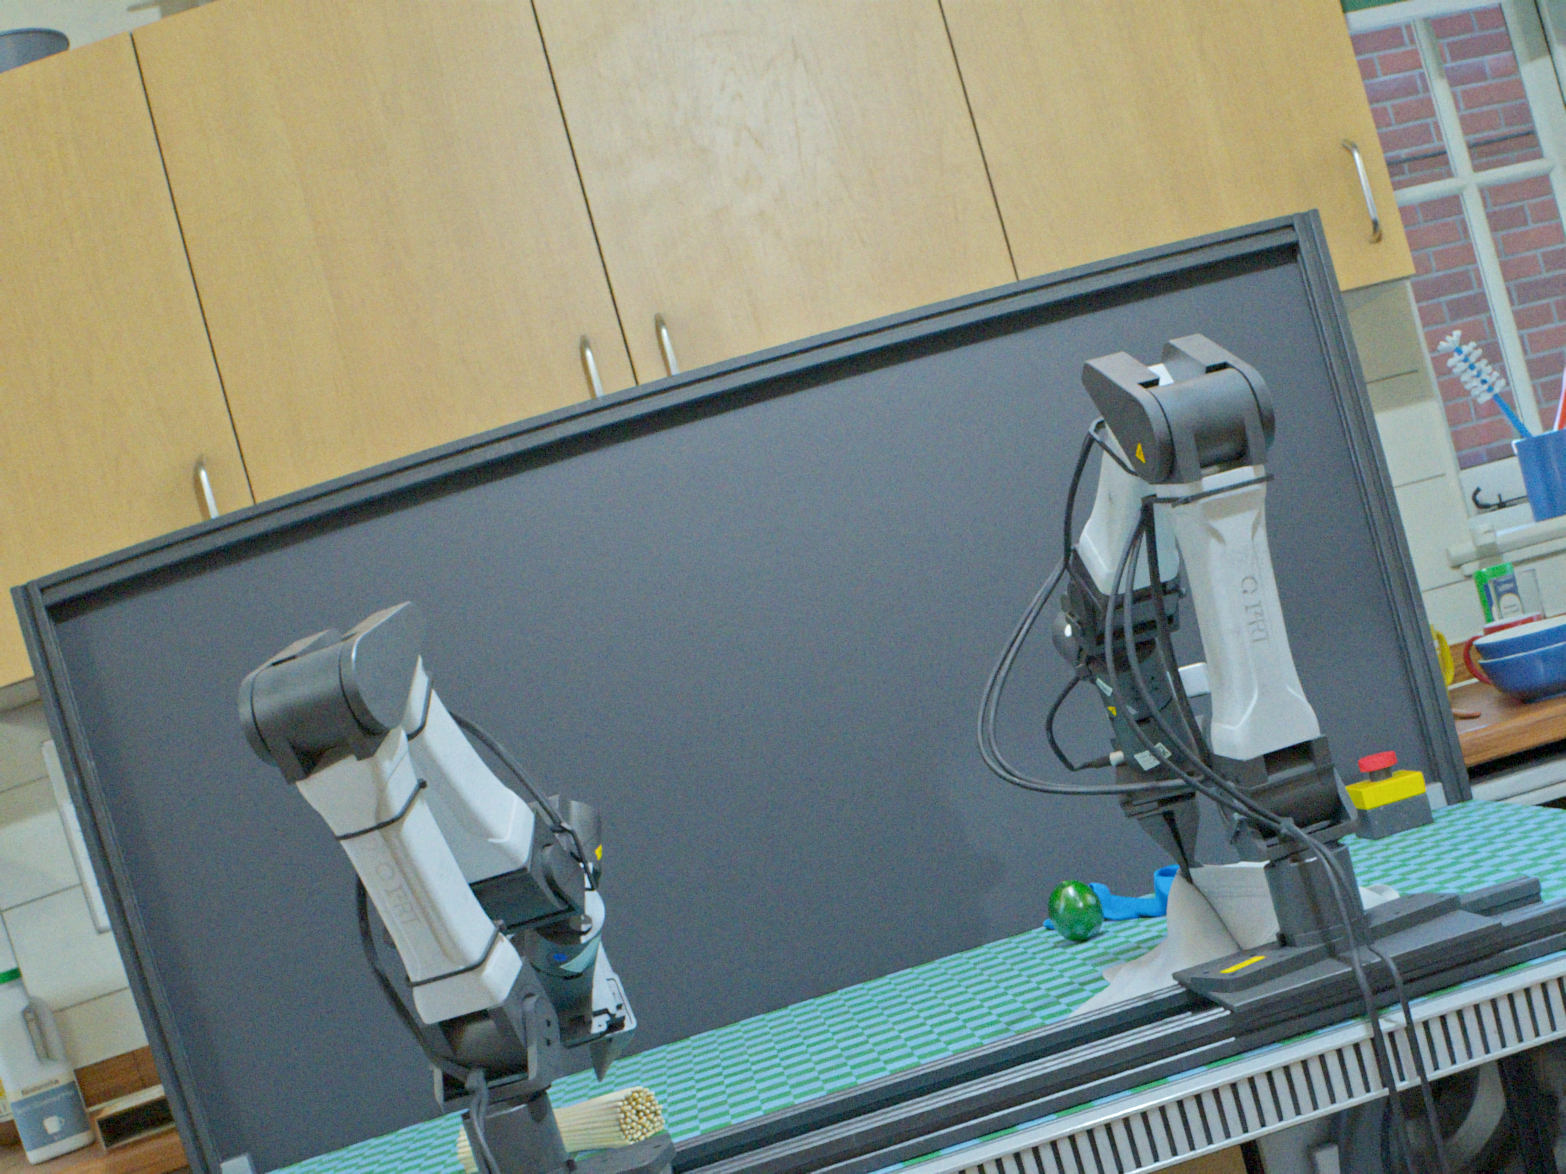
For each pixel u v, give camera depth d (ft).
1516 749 8.802
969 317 7.680
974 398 7.821
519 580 7.625
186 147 8.442
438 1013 5.096
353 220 8.618
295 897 7.637
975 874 8.067
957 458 7.841
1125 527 5.645
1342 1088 5.136
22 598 7.221
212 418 8.631
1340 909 5.150
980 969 7.580
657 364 8.933
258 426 8.671
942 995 7.273
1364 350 10.498
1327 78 9.249
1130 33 9.073
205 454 8.647
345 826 4.835
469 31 8.585
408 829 4.873
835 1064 6.598
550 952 5.637
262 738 4.720
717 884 7.904
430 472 7.422
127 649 7.404
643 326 8.900
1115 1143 5.068
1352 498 8.119
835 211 8.970
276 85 8.472
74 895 9.775
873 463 7.790
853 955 8.028
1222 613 5.266
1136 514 5.606
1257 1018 5.219
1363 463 8.008
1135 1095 5.152
